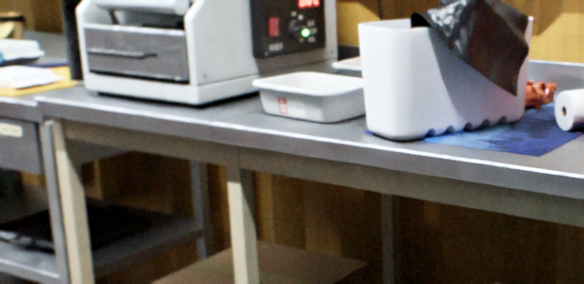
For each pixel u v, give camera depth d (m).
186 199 2.339
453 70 1.375
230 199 1.554
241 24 1.654
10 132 1.888
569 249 1.818
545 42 1.768
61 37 2.399
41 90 1.947
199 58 1.576
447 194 1.331
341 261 1.992
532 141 1.366
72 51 1.996
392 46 1.308
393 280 1.996
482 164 1.256
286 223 2.205
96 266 1.991
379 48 1.330
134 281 2.533
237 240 1.568
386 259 1.992
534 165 1.235
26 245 2.120
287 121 1.507
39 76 1.996
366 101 1.391
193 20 1.553
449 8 1.338
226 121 1.506
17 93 1.904
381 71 1.339
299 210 2.196
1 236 2.140
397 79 1.323
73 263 1.814
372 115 1.385
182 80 1.640
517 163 1.245
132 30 1.618
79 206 1.789
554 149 1.322
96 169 2.526
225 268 1.947
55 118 1.738
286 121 1.507
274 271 1.935
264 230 2.227
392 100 1.337
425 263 2.048
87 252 1.819
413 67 1.324
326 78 1.615
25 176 2.720
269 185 2.184
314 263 1.980
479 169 1.260
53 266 1.991
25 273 1.991
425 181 1.346
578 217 1.233
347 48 1.950
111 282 2.578
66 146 1.746
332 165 1.427
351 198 2.067
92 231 2.169
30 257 2.044
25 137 1.867
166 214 2.347
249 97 1.713
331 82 1.609
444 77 1.367
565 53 1.726
